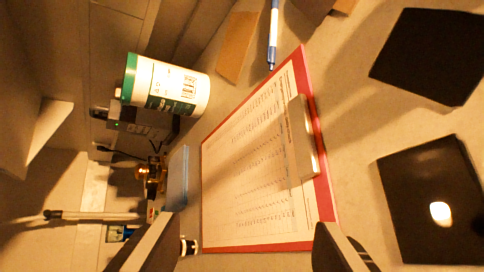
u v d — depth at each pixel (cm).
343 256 7.6
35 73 74.3
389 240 17.7
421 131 16.8
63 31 57.9
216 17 52.4
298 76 28.5
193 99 52.6
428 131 16.4
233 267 35.9
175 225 9.5
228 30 49.3
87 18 46.5
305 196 24.9
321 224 9.4
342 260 7.4
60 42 61.5
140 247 7.5
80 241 140.8
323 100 25.2
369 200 19.4
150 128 72.7
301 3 29.4
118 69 62.5
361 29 22.2
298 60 28.8
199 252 47.6
